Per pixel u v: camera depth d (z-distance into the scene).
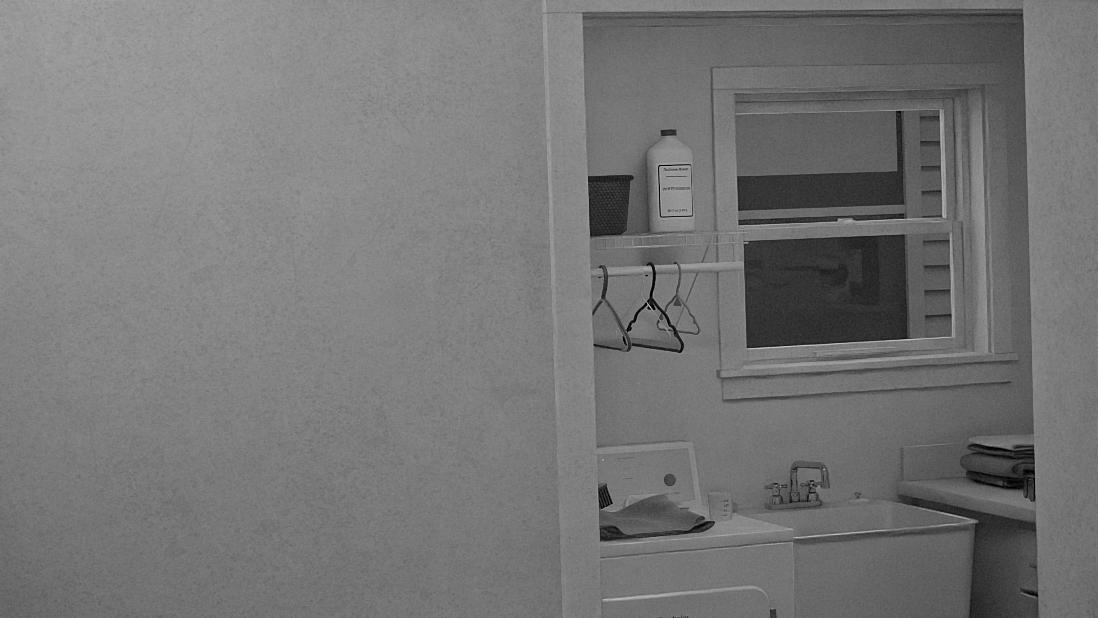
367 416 3.814
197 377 3.724
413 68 3.823
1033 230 2.698
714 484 7.091
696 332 6.618
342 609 3.810
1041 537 2.712
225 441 3.742
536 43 3.888
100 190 3.668
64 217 3.652
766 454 7.143
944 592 6.681
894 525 7.132
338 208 3.789
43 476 3.652
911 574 6.642
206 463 3.733
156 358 3.703
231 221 3.735
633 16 3.945
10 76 3.620
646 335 7.008
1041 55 2.667
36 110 3.633
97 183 3.666
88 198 3.662
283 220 3.761
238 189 3.737
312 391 3.784
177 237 3.708
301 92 3.765
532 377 3.902
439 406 3.852
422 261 3.836
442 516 3.859
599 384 6.965
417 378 3.839
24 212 3.632
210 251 3.725
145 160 3.689
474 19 3.853
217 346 3.733
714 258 7.071
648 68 6.987
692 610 6.186
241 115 3.735
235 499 3.749
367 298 3.809
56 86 3.642
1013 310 7.399
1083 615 2.640
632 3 3.923
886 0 4.071
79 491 3.671
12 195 3.625
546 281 3.905
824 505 7.142
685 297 7.045
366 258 3.807
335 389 3.796
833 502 7.203
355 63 3.792
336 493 3.801
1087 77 2.584
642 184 6.991
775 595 6.294
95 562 3.681
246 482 3.754
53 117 3.642
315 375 3.785
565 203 3.895
